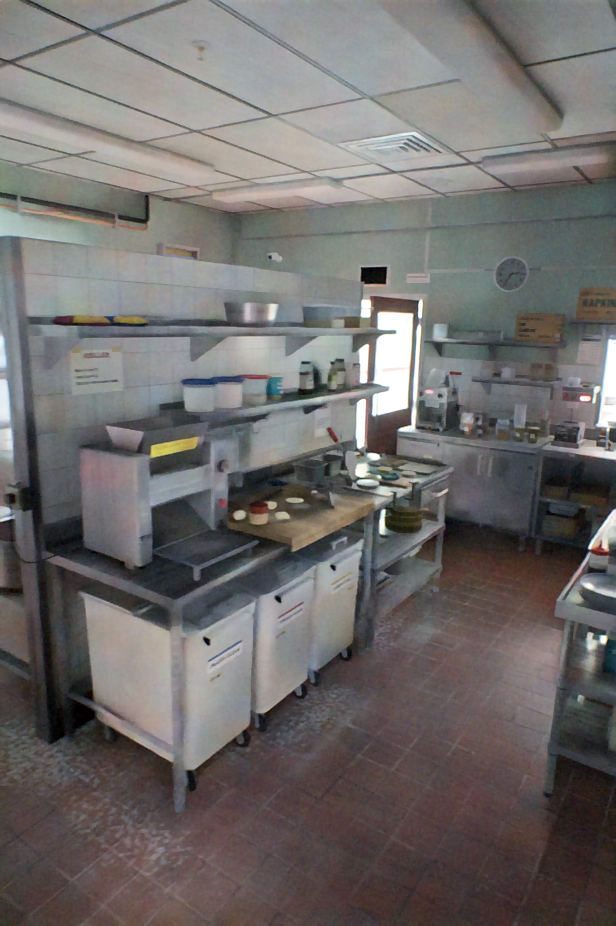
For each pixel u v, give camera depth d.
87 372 2.581
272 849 2.207
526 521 5.046
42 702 2.678
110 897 2.009
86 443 2.635
